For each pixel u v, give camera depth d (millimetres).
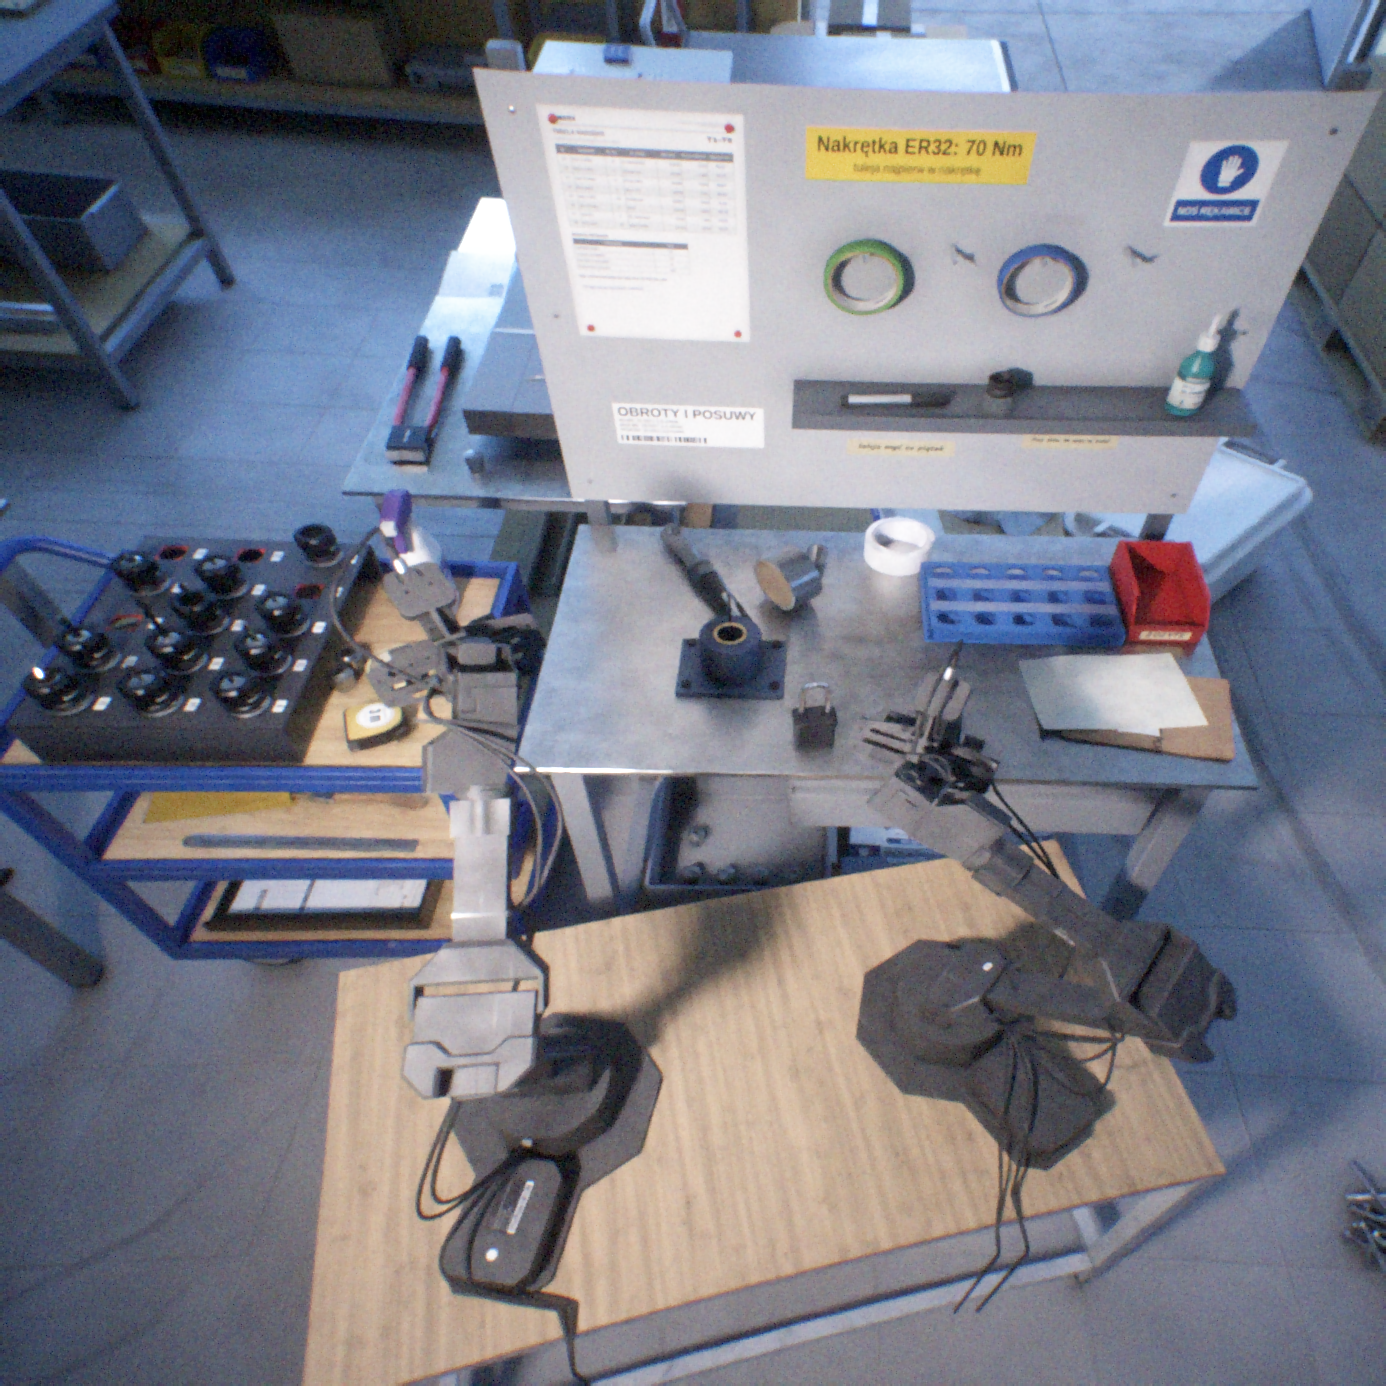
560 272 1361
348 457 3209
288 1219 1819
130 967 2105
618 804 2377
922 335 1425
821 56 3546
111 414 3303
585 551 1668
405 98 4505
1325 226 3815
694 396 1506
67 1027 2029
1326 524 3126
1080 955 1419
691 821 2118
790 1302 1751
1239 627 2824
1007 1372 1702
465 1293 1143
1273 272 1358
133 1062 1986
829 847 1922
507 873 923
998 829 996
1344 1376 1722
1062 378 1479
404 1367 1111
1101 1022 1073
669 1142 1248
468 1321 1135
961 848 1012
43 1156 1884
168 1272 1772
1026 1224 1834
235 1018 2039
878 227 1308
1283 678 2702
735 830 2107
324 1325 1133
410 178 4467
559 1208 1192
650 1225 1193
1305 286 4034
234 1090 1953
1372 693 2677
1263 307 1396
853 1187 1222
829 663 1518
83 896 2206
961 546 1704
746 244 1326
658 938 1417
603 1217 1197
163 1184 1854
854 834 2039
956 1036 1259
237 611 1571
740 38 3624
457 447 1999
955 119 1212
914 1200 1216
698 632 1553
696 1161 1236
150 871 1673
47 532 2936
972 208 1290
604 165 1255
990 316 1403
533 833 2095
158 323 3652
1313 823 2403
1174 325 1415
